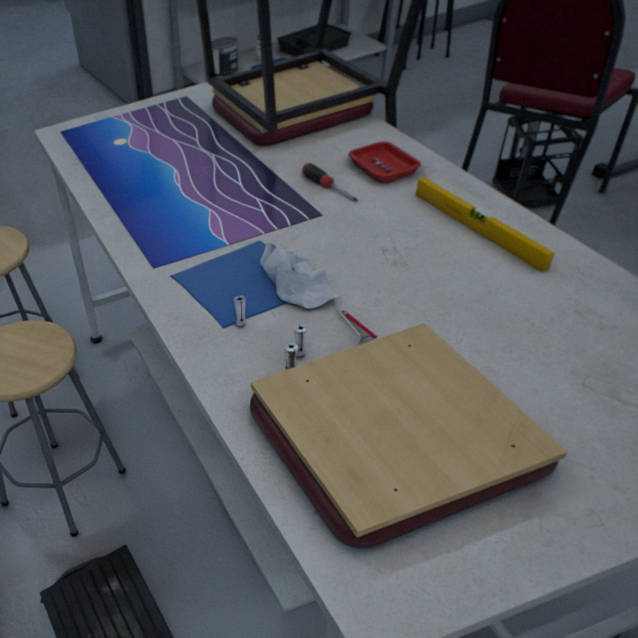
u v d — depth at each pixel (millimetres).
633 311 1259
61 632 1801
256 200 1704
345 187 1694
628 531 962
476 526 1000
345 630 920
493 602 919
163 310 1456
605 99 2503
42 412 2182
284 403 1144
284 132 1876
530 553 960
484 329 1281
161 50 3929
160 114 2135
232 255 1557
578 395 1141
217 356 1332
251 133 1897
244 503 1804
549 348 1224
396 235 1525
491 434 1040
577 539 964
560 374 1179
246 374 1286
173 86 4090
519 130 2804
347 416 1105
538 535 977
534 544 968
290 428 1104
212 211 1697
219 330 1385
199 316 1425
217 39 3762
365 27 4227
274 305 1413
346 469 1033
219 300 1450
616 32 2212
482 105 2711
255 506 1792
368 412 1105
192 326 1405
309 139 1892
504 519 1002
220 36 3983
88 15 4306
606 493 1008
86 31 4457
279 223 1619
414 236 1513
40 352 1806
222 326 1390
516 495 1027
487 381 1115
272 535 1725
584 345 1217
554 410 1127
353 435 1076
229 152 1899
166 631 1714
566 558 947
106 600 1818
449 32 4012
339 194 1675
